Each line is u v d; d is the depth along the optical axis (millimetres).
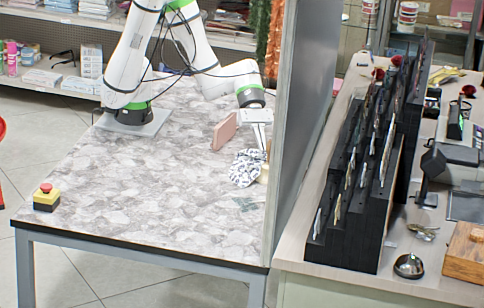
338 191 2697
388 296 2614
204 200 3203
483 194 2998
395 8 4300
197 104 3900
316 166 3088
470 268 2525
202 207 3160
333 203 2754
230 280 4038
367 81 3773
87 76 5394
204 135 3647
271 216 2787
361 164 2728
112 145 3517
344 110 3504
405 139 2810
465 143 3103
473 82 3844
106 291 3905
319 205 2738
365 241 2508
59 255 4115
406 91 3003
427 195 2941
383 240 2536
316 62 3179
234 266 2895
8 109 5390
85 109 5463
